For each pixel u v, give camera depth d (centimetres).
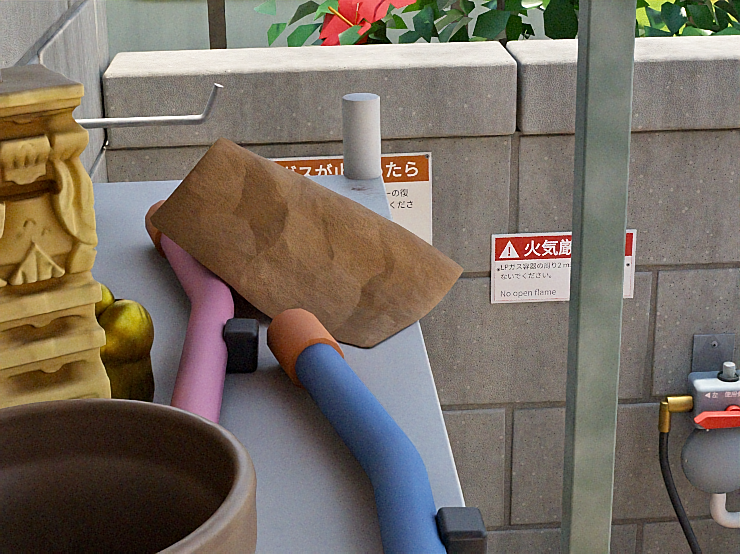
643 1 270.4
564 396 192.3
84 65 161.5
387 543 48.8
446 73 173.8
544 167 180.6
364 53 180.2
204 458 39.9
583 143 112.4
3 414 40.9
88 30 165.6
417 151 178.7
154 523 41.1
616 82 110.5
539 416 193.1
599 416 120.9
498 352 189.3
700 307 188.8
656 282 187.6
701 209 183.9
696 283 187.6
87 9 165.3
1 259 50.5
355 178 100.4
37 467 41.5
